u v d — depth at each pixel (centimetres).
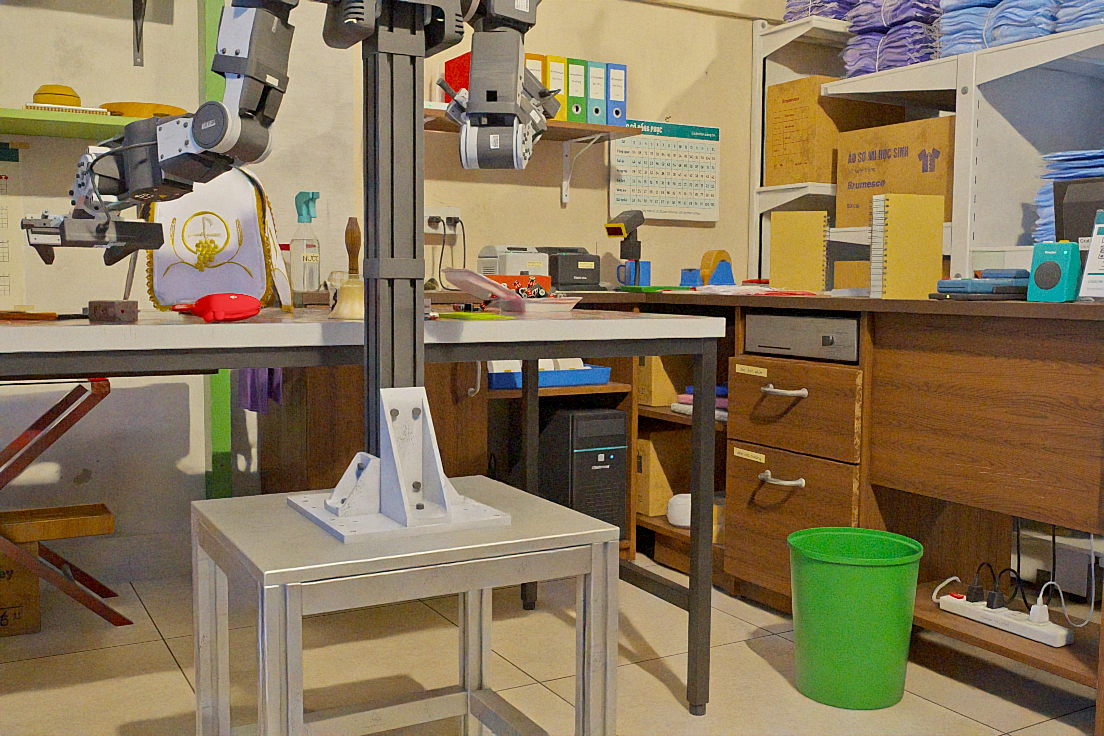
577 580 135.2
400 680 207.2
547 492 294.2
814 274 278.0
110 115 245.0
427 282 262.4
